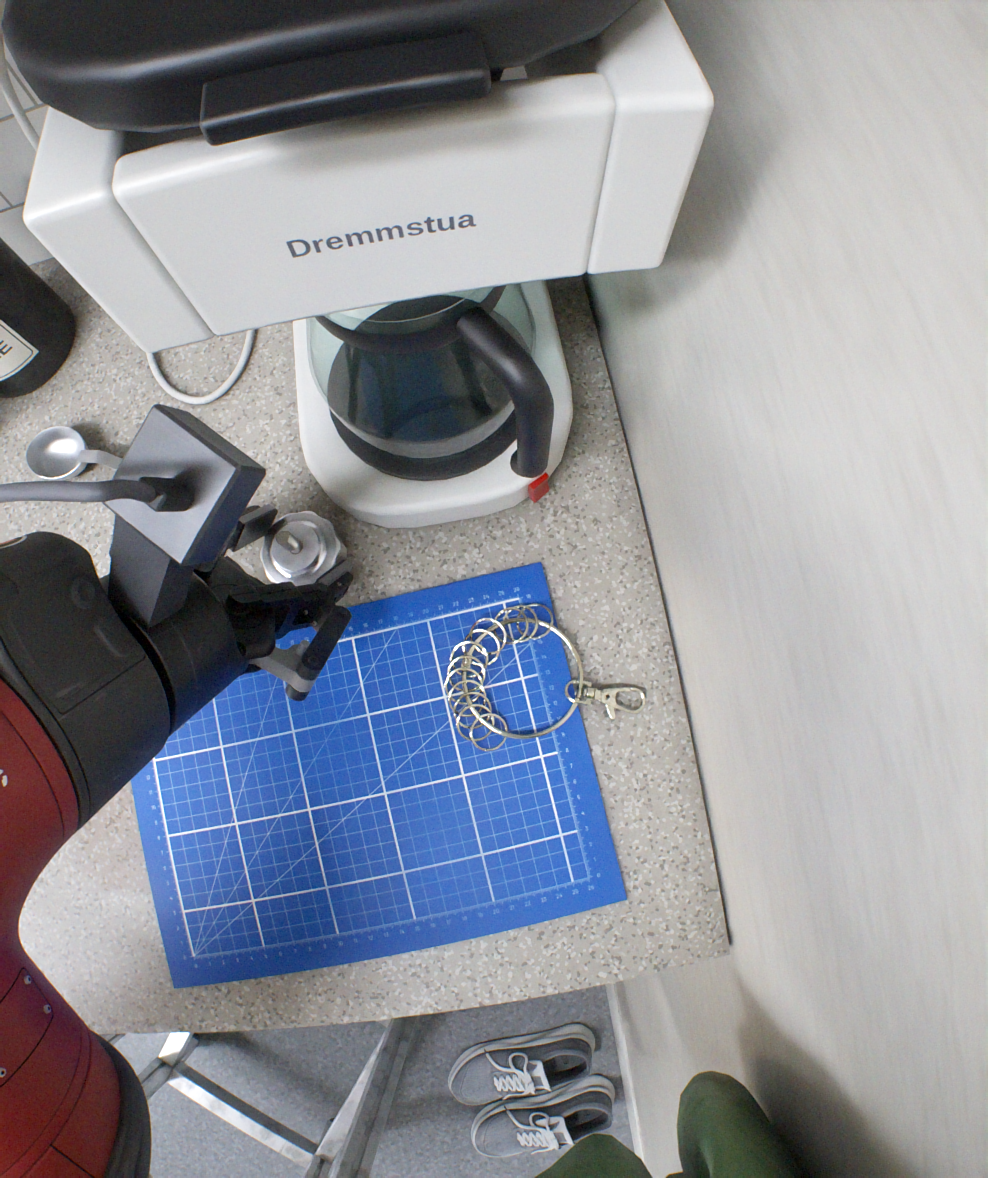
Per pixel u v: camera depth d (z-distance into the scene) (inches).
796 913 10.22
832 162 5.95
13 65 11.71
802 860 9.81
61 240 5.30
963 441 5.10
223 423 16.84
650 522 16.24
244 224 5.80
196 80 4.15
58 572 7.64
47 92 4.37
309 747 14.83
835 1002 8.86
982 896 5.42
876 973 7.57
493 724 14.90
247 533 14.35
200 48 3.98
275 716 14.99
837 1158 8.80
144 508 7.87
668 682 15.34
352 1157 24.35
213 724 14.93
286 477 16.48
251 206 5.59
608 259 7.43
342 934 13.86
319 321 10.53
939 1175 5.88
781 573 9.35
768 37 6.32
